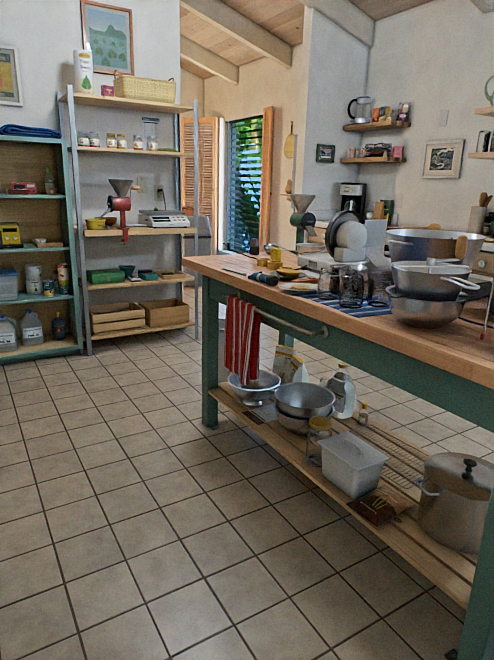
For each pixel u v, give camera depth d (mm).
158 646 1343
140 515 1864
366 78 4583
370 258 1978
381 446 1958
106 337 3541
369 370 1443
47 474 2104
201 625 1410
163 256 3997
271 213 6149
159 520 1840
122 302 3919
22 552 1665
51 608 1452
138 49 3472
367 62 4540
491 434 2552
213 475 2130
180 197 3886
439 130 3984
